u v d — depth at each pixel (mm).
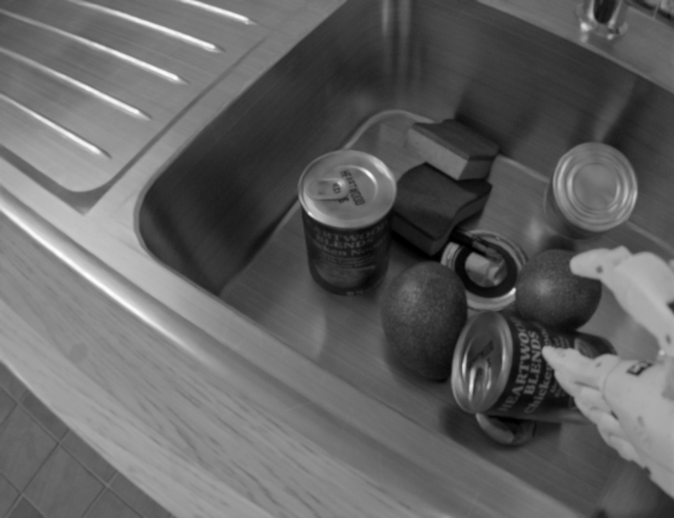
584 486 447
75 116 435
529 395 398
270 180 529
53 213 380
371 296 538
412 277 455
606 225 452
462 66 561
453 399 489
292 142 531
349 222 443
